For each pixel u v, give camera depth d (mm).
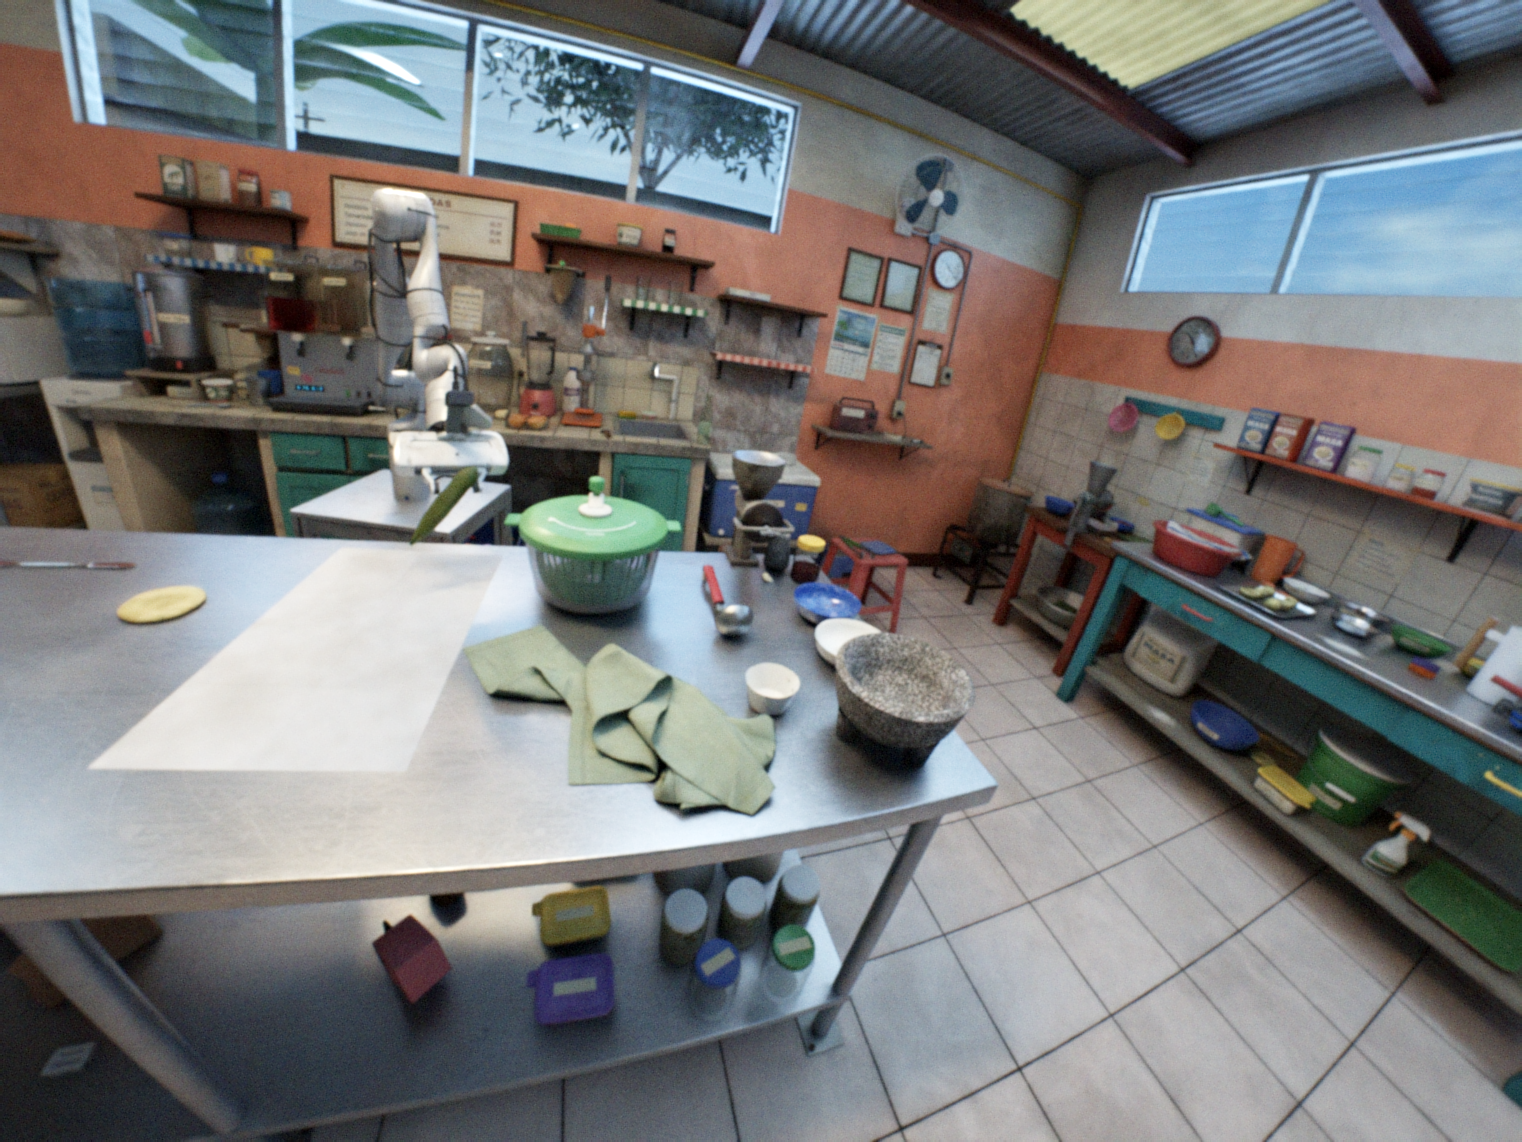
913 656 736
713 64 2137
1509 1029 991
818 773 618
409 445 793
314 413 1752
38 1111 477
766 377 2847
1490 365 1343
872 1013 1012
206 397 1711
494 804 486
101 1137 478
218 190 1644
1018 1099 869
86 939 374
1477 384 1375
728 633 863
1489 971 951
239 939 736
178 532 1822
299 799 431
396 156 3111
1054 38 1806
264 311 1943
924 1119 829
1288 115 1856
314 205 1866
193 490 1898
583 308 2413
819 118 2373
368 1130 674
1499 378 1323
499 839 451
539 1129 732
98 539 736
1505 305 1302
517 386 2440
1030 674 2552
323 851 392
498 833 457
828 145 2441
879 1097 859
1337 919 1303
